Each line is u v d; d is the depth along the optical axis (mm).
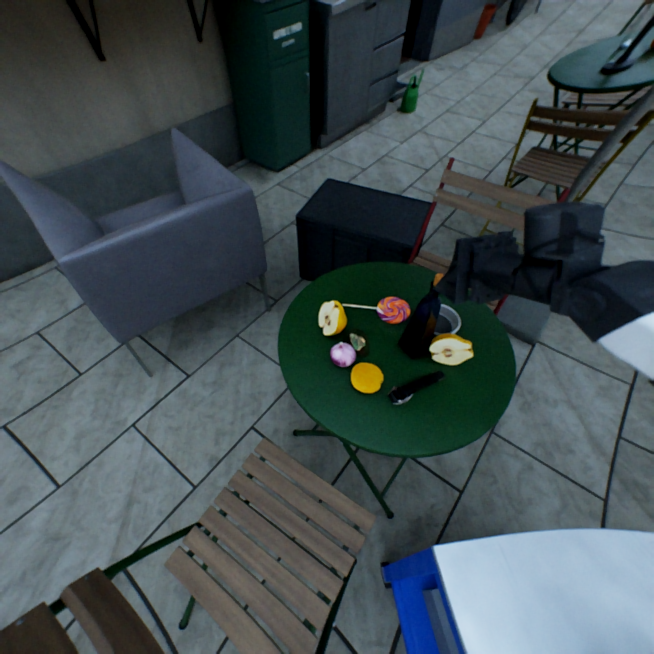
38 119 1821
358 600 1129
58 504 1302
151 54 2044
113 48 1920
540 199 1175
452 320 918
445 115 3491
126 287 1226
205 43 2239
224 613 750
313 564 801
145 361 1682
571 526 1271
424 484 1347
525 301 1856
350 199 1796
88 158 2021
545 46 4496
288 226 2350
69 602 575
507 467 1387
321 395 793
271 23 2090
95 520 1266
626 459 1421
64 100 1856
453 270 558
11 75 1736
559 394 1587
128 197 2292
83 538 1237
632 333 348
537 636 565
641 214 2423
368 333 904
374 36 2762
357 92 2921
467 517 1276
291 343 882
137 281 1238
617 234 2306
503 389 807
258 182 2684
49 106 1829
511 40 4747
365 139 3147
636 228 2335
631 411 1546
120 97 2010
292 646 723
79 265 1086
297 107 2565
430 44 4351
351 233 1650
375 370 804
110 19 1887
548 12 5120
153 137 2230
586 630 576
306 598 764
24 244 1980
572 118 1599
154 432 1465
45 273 2049
